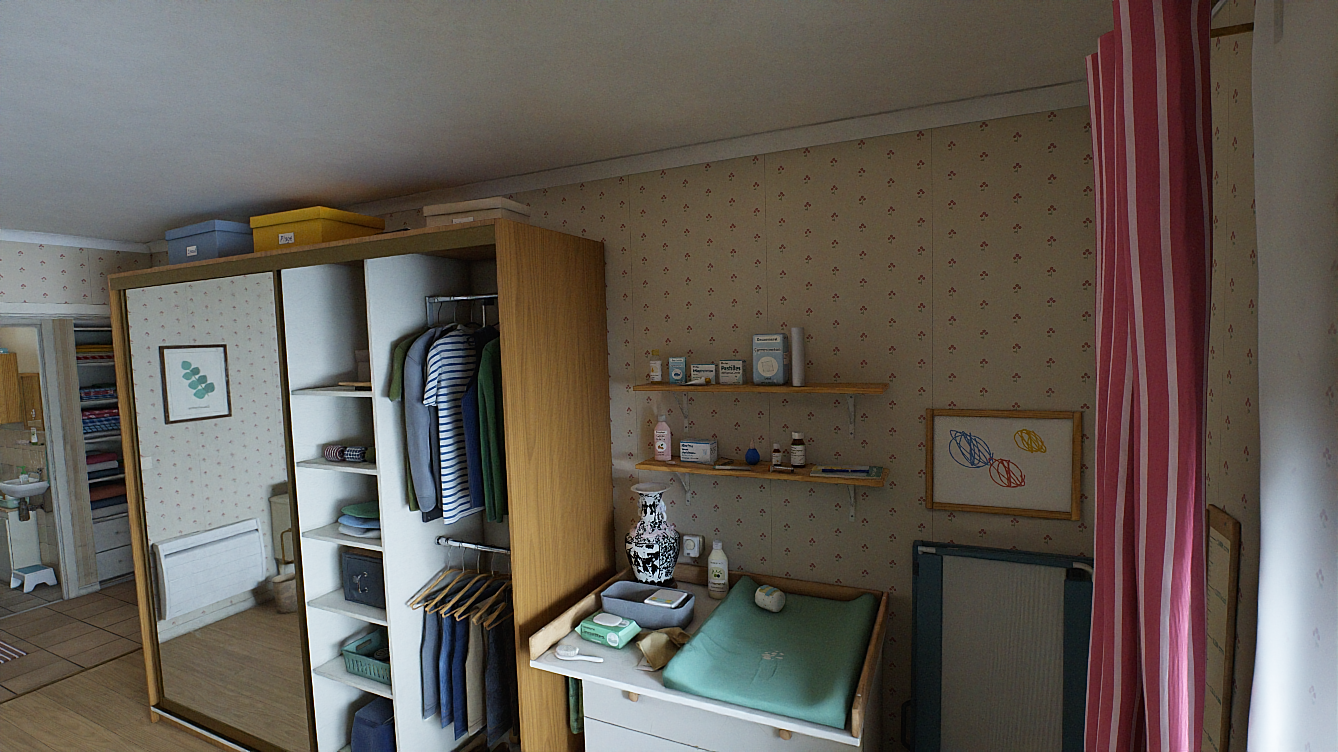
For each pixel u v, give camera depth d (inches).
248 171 89.86
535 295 78.09
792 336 76.09
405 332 92.19
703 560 90.75
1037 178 69.36
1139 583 33.62
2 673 135.39
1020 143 69.81
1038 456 71.09
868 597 77.48
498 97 65.93
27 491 181.23
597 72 60.51
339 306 103.33
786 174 81.39
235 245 106.75
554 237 81.76
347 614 93.95
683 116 73.51
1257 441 41.25
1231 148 45.03
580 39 53.65
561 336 83.28
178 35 50.04
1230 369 45.45
